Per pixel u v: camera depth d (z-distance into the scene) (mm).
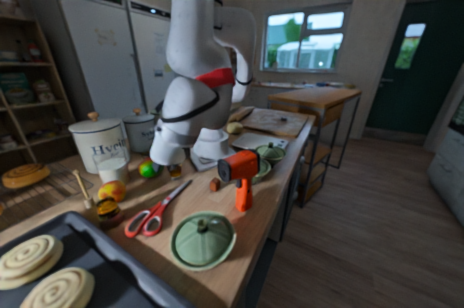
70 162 651
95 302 268
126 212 436
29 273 284
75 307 246
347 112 2655
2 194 470
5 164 1858
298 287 1070
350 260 1220
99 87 1896
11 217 419
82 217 399
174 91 275
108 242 344
